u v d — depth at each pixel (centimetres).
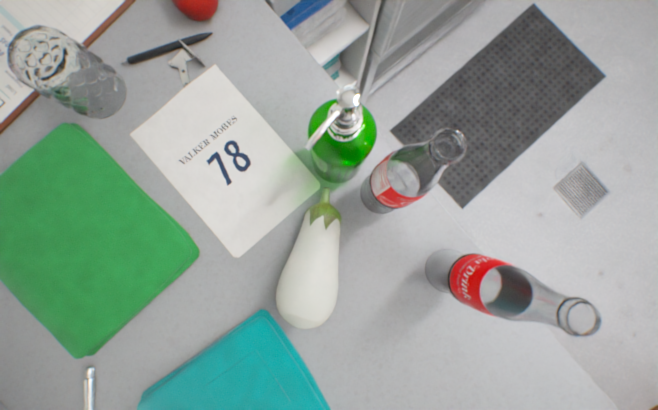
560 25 135.6
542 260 127.7
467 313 37.7
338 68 92.0
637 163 131.0
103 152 38.0
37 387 36.8
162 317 37.5
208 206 38.5
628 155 131.2
